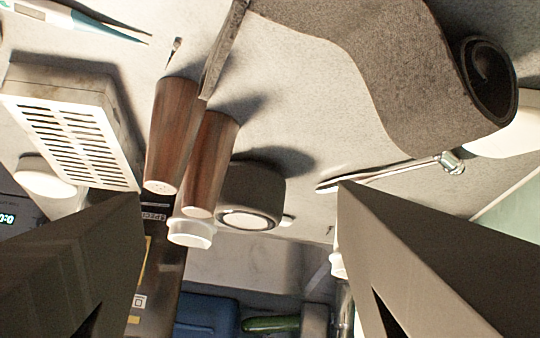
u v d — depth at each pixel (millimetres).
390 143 541
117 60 469
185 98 475
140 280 677
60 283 57
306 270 1148
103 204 75
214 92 496
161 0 392
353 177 604
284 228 822
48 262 54
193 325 1302
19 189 1427
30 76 487
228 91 492
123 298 75
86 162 597
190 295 1370
